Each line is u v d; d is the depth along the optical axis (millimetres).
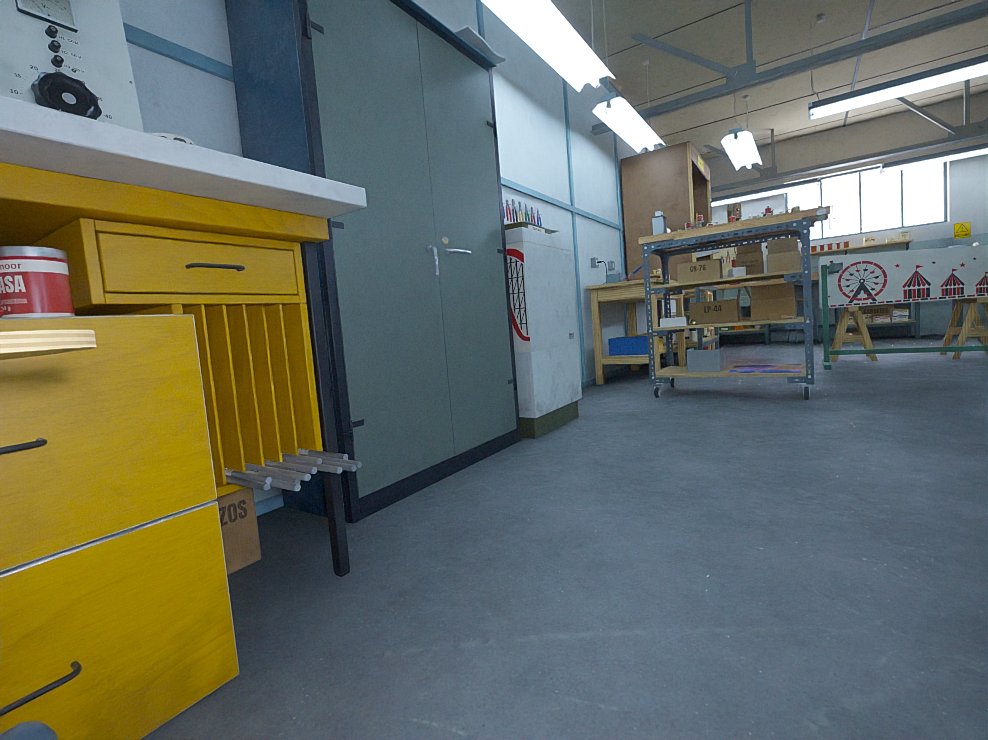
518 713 710
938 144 5540
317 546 1340
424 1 2442
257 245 1008
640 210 4879
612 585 1027
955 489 1376
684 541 1197
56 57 1053
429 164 1832
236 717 746
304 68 1379
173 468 757
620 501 1488
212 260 930
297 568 1219
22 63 1019
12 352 205
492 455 2135
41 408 629
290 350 1129
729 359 5253
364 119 1564
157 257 851
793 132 6657
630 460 1898
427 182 1820
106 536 694
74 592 652
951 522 1183
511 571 1119
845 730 638
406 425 1689
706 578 1025
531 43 2690
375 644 895
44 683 624
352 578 1146
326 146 1436
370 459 1547
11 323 607
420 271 1773
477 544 1272
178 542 760
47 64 1055
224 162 778
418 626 939
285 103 1441
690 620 890
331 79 1458
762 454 1839
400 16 1720
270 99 1479
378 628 943
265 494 1659
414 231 1751
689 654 803
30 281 686
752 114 5908
